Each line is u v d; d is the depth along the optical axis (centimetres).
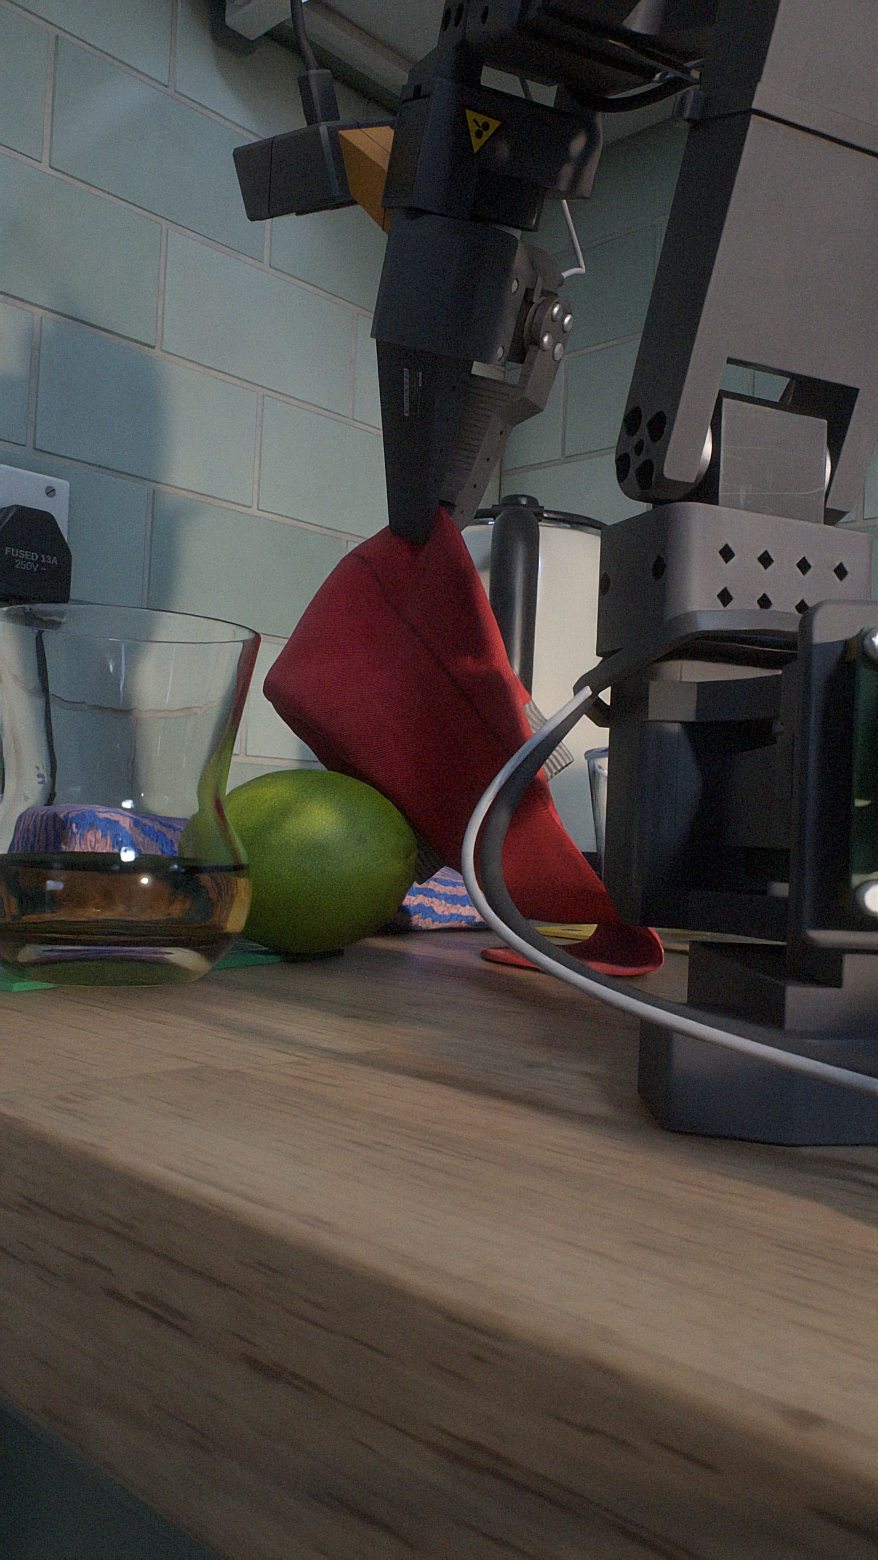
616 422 87.0
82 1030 24.5
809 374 26.0
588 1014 29.6
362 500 84.3
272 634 78.8
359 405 84.0
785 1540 9.2
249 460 77.4
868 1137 18.0
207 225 75.0
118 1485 22.2
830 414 27.3
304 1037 24.8
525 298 40.5
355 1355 12.4
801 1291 12.1
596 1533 10.3
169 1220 14.8
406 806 38.5
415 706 39.1
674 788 26.0
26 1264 17.0
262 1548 13.3
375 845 36.2
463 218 38.0
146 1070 21.0
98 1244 15.8
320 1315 12.8
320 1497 12.7
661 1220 14.1
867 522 73.8
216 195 75.4
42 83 67.1
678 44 32.8
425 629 40.2
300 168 40.3
